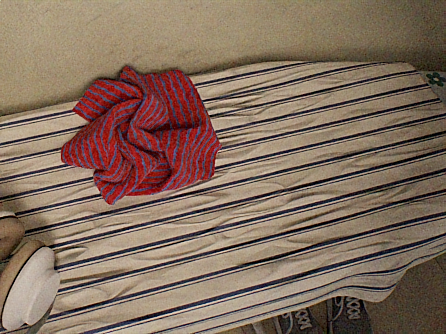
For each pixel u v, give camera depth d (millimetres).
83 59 968
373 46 1165
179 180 846
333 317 1629
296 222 838
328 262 796
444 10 1141
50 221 836
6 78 951
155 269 792
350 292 845
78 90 1021
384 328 1642
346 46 1140
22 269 686
